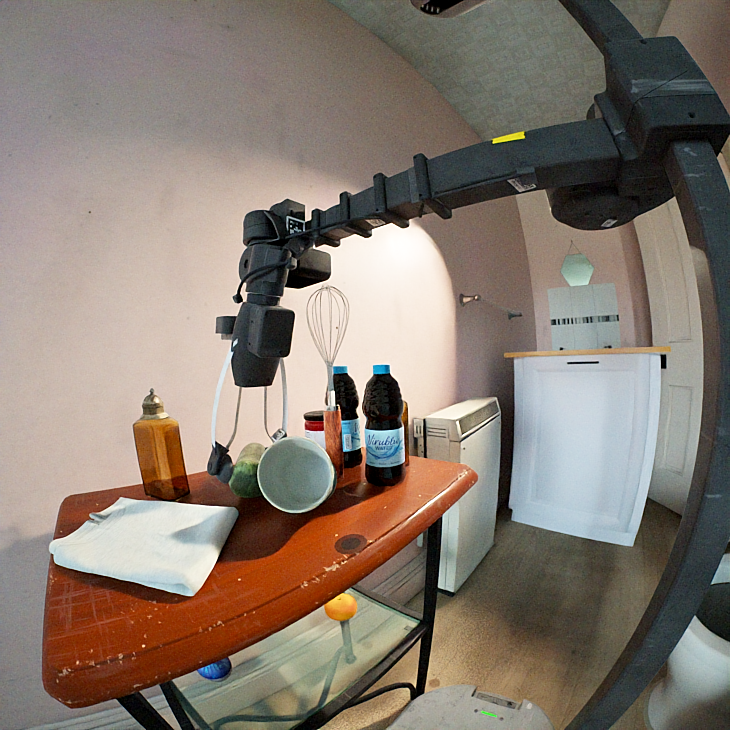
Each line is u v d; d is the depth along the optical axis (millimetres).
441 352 1067
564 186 225
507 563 1023
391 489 384
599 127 149
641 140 112
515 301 1850
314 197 665
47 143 214
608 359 965
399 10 728
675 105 74
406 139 987
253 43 478
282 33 538
